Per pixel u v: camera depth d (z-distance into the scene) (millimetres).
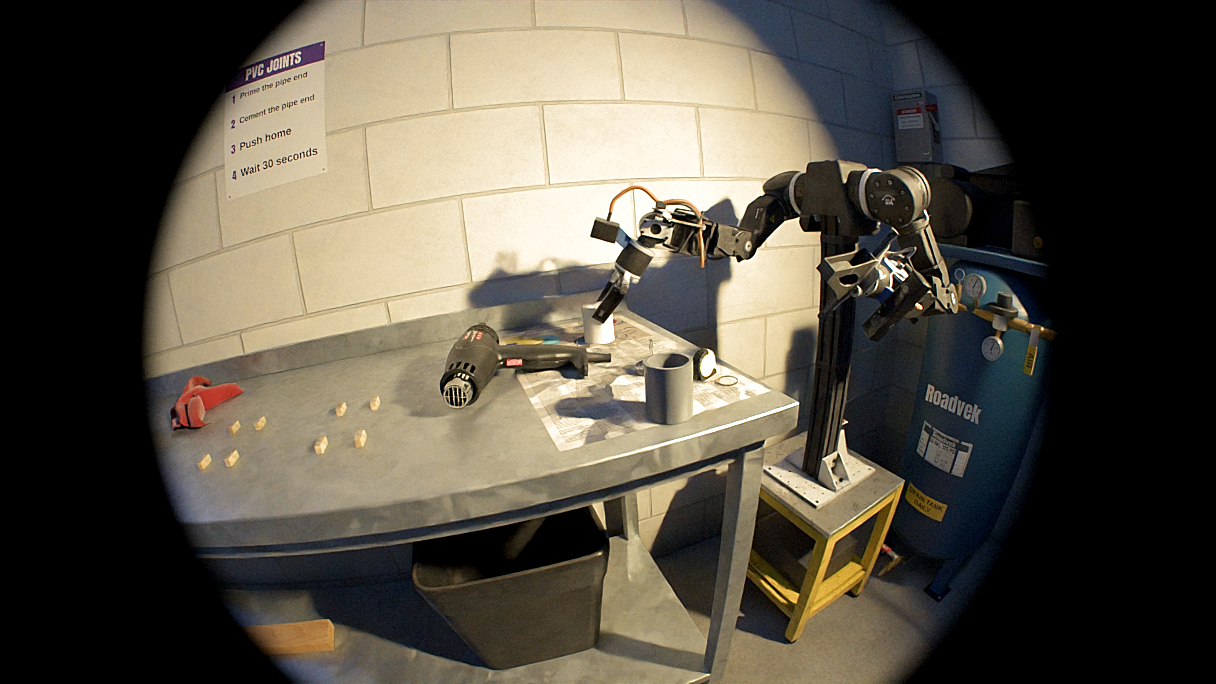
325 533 359
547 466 428
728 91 984
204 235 683
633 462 446
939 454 857
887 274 527
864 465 961
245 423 557
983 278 720
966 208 755
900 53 1056
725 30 927
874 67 1104
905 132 1095
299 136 709
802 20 977
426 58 752
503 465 434
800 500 901
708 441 470
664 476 516
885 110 1165
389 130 779
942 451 848
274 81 641
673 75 930
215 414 596
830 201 736
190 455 443
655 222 720
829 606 1017
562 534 946
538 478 416
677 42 905
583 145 922
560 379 653
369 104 745
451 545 869
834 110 1099
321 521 355
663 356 517
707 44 927
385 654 791
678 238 773
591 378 647
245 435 514
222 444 483
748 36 950
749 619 1046
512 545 914
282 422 559
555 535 942
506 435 497
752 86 999
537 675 769
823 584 963
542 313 987
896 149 1158
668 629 876
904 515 982
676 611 928
